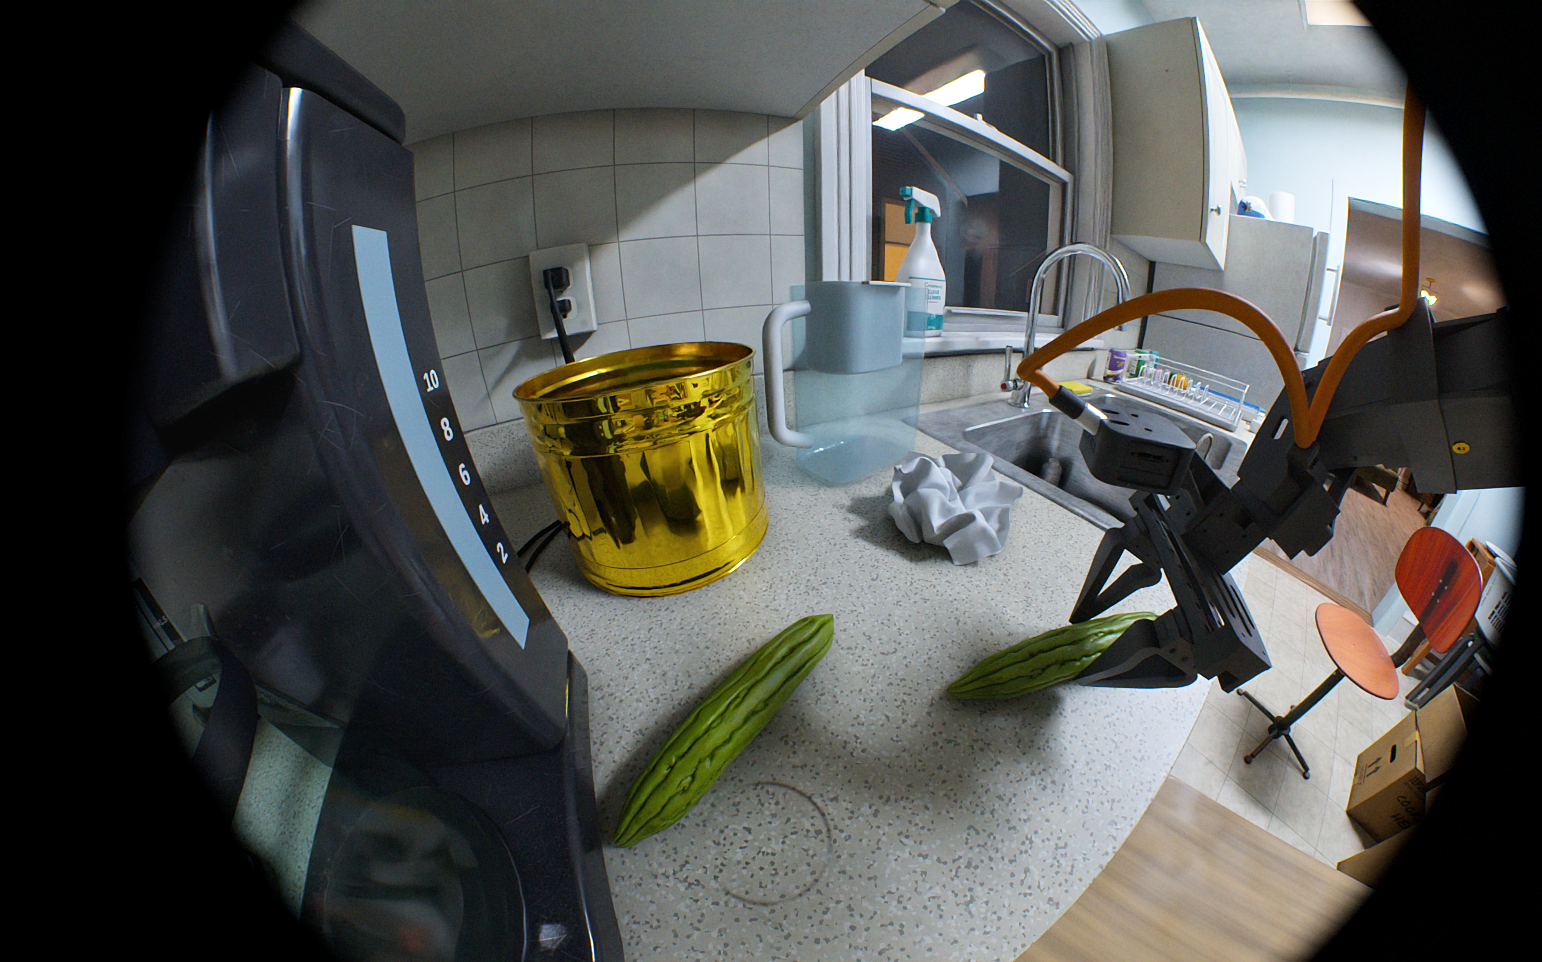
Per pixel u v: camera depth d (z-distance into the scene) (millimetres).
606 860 101
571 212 342
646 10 151
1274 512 92
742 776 155
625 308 429
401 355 78
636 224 389
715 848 117
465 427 374
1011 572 297
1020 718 177
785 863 113
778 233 480
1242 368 856
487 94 183
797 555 330
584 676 188
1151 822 117
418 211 235
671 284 445
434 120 176
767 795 146
